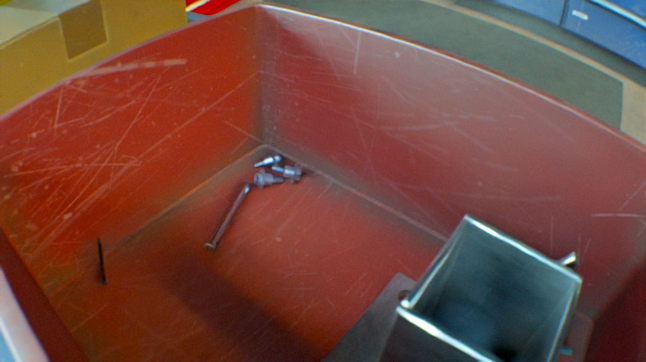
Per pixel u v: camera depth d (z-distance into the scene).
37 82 0.286
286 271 0.322
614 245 0.240
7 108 0.269
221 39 0.326
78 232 0.292
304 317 0.292
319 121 0.374
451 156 0.303
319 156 0.400
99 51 0.330
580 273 0.272
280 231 0.353
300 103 0.376
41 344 0.100
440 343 0.146
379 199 0.379
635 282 0.225
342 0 1.661
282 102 0.391
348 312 0.296
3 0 0.415
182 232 0.348
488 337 0.221
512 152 0.266
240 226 0.356
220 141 0.387
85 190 0.282
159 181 0.346
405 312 0.150
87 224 0.297
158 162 0.335
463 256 0.202
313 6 1.570
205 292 0.304
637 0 1.121
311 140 0.395
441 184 0.323
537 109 0.236
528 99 0.236
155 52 0.279
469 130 0.280
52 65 0.292
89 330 0.268
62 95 0.230
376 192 0.377
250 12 0.335
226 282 0.312
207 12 1.463
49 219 0.262
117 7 0.321
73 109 0.243
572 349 0.265
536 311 0.187
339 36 0.306
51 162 0.245
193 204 0.374
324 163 0.401
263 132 0.432
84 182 0.278
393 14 1.537
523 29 1.629
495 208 0.300
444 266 0.179
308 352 0.271
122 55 0.257
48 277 0.279
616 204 0.226
